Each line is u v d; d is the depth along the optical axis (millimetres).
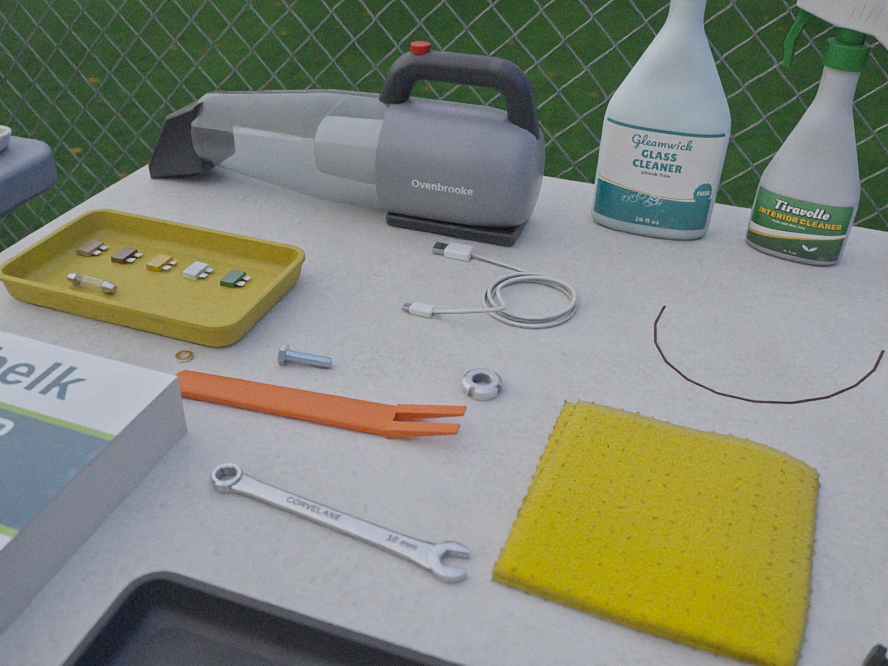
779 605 389
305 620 359
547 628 389
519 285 655
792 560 412
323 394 520
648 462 471
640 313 625
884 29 596
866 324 623
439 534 435
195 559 416
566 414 510
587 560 411
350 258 683
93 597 394
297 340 581
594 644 382
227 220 734
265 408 509
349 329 594
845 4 601
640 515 436
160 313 559
